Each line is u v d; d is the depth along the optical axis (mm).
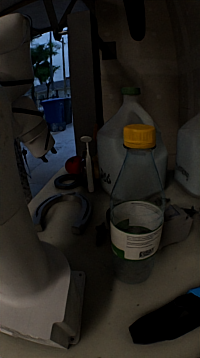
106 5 998
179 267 251
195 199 420
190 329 136
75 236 339
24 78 295
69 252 302
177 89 1293
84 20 554
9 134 111
